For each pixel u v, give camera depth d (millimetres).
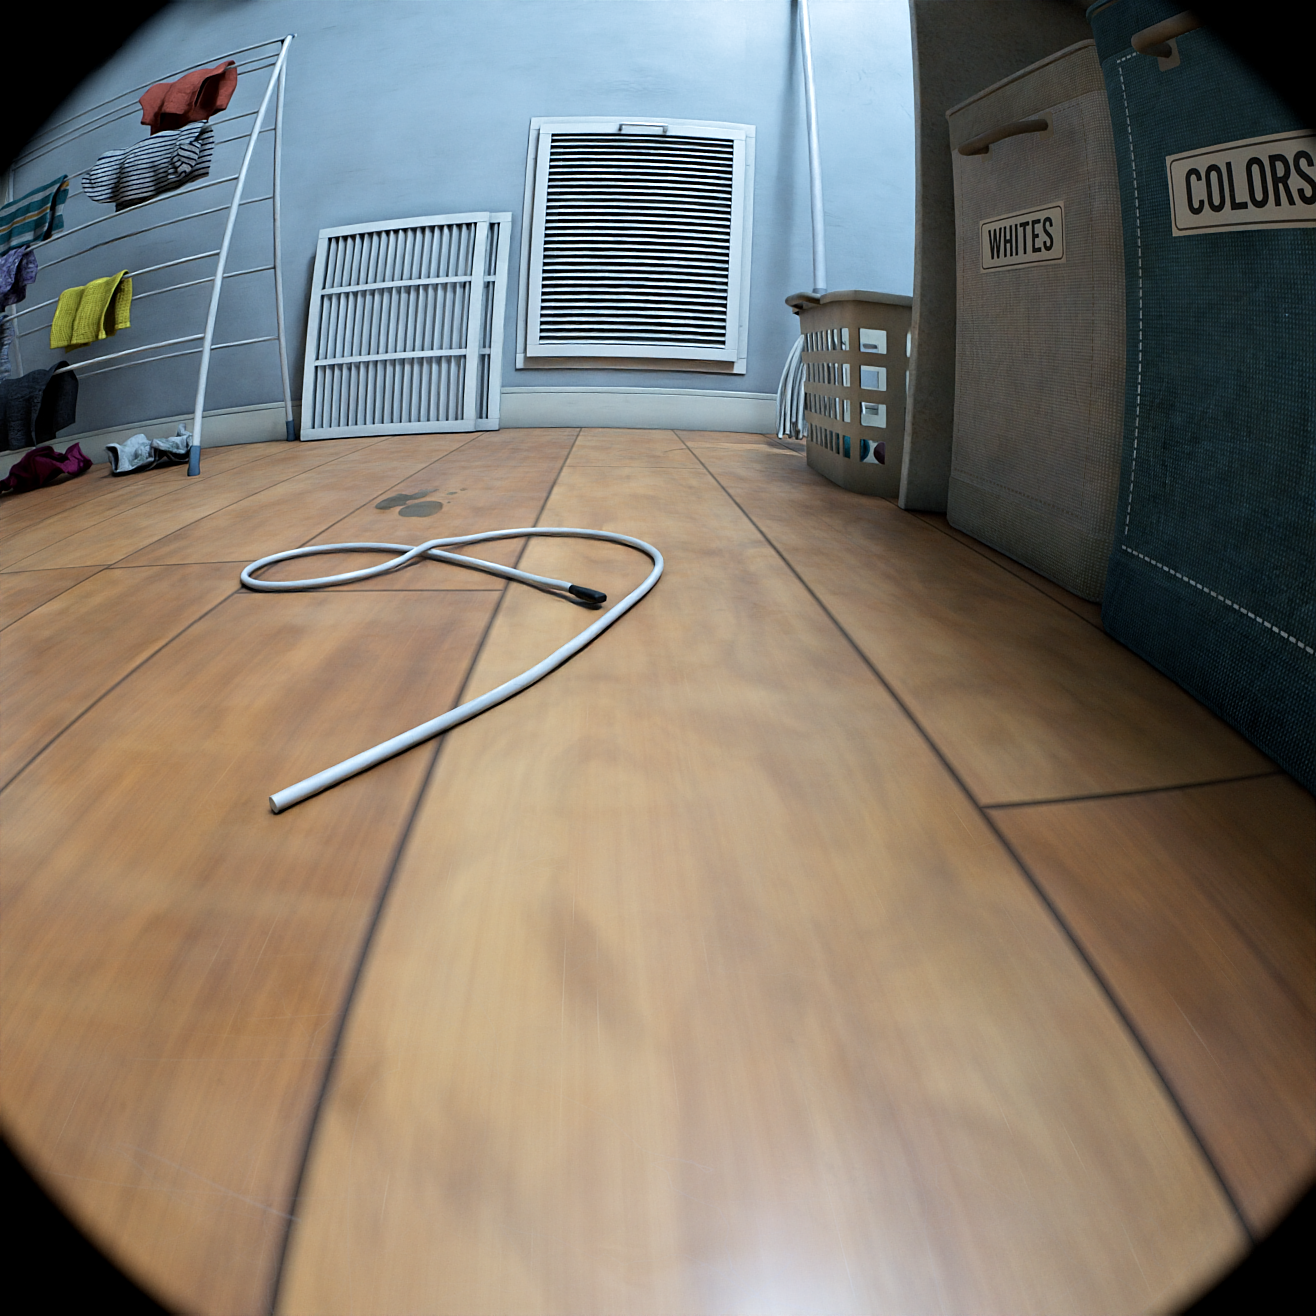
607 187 1424
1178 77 245
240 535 616
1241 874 204
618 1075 147
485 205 1405
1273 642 280
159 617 404
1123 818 245
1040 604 503
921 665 381
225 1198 96
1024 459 586
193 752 259
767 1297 95
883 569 561
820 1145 129
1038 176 476
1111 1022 153
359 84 1238
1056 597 524
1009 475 615
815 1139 131
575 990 172
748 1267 101
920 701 339
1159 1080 131
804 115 1369
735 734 303
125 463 1144
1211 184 259
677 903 206
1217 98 222
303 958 169
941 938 191
